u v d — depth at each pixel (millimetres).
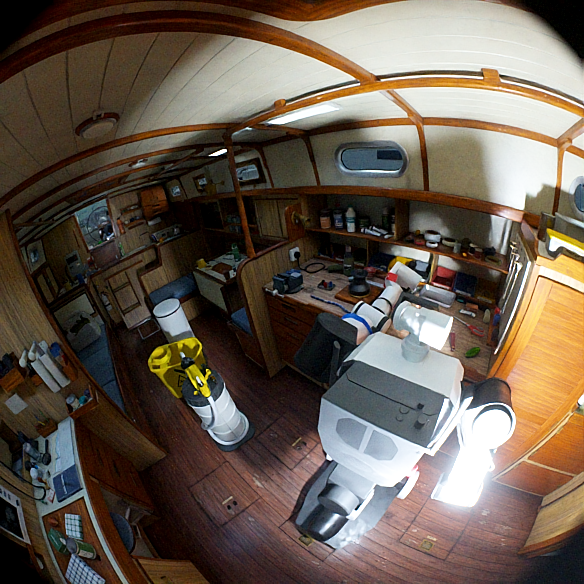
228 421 1387
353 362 451
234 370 2174
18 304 575
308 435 1510
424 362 425
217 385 1282
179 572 438
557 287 383
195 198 2790
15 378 525
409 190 1039
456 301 1169
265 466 1331
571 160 294
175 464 1343
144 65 230
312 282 1612
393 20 162
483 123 553
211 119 769
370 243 1623
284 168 1557
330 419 376
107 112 349
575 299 328
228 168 1983
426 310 413
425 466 1094
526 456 568
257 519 991
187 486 1190
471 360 806
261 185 1840
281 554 767
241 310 2157
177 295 2726
